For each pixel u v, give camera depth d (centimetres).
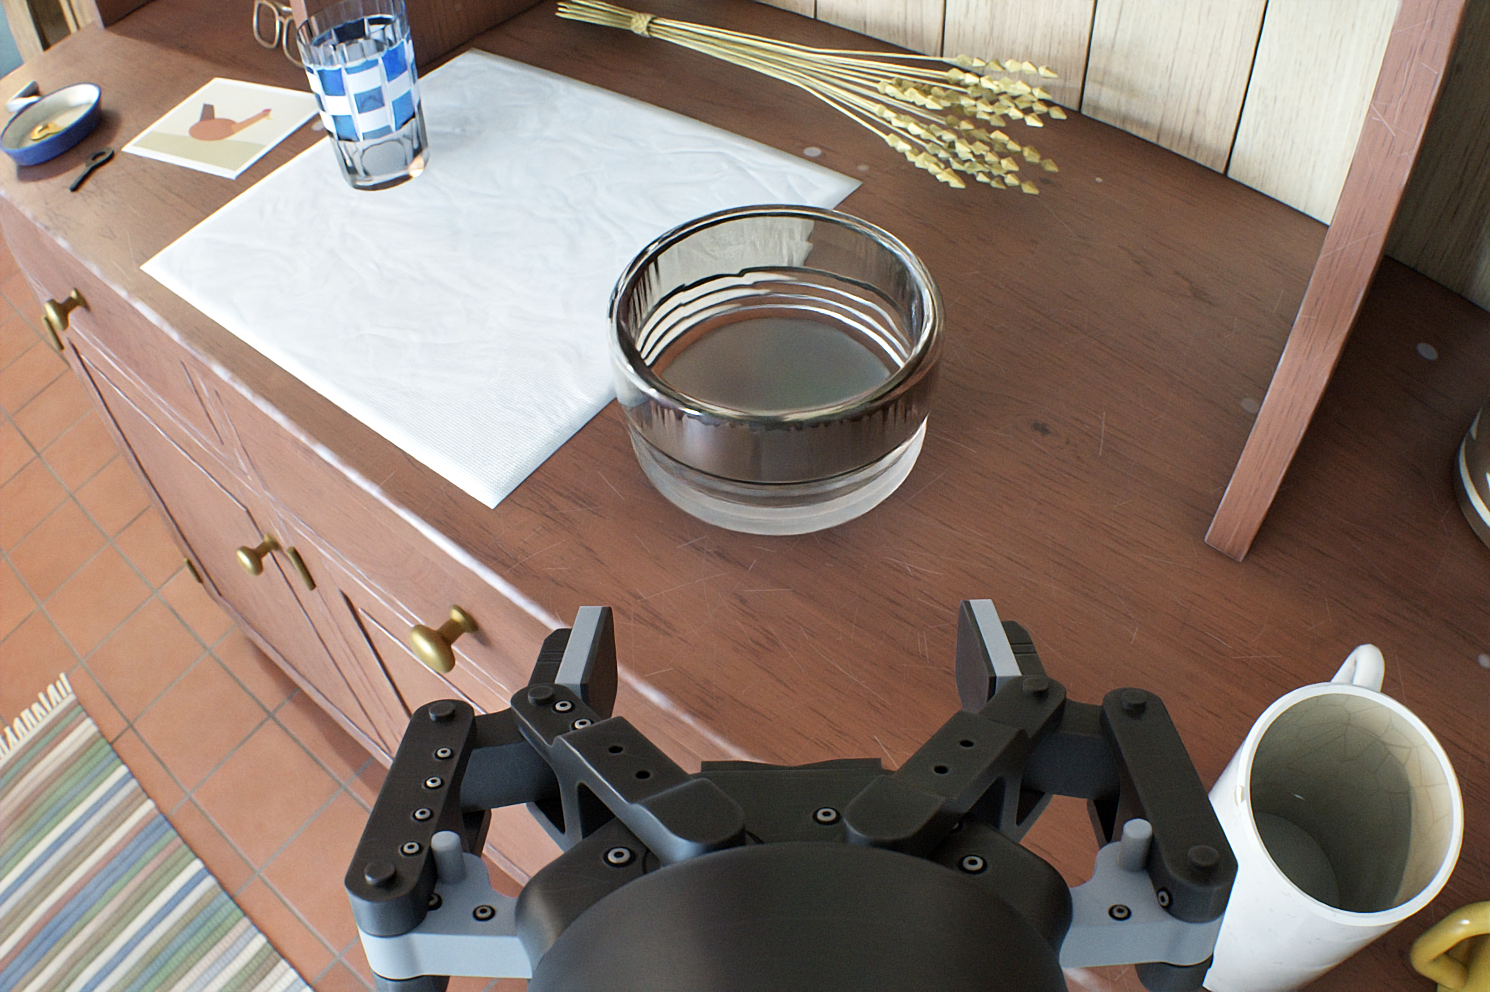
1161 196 62.3
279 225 63.8
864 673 43.3
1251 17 55.1
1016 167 58.2
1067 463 49.4
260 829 132.3
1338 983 33.9
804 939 11.2
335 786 136.2
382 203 64.3
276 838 131.5
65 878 126.3
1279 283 57.3
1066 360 53.6
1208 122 62.0
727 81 71.3
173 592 156.2
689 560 46.9
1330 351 35.8
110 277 62.3
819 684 43.0
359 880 15.8
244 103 74.6
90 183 70.2
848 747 41.3
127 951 120.4
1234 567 45.5
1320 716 32.4
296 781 136.6
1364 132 29.5
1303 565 45.4
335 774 137.3
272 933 123.5
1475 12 44.9
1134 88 64.0
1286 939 28.8
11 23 124.6
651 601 45.7
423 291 58.6
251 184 67.3
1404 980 33.5
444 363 54.9
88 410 182.6
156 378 77.3
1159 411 51.3
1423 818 30.2
